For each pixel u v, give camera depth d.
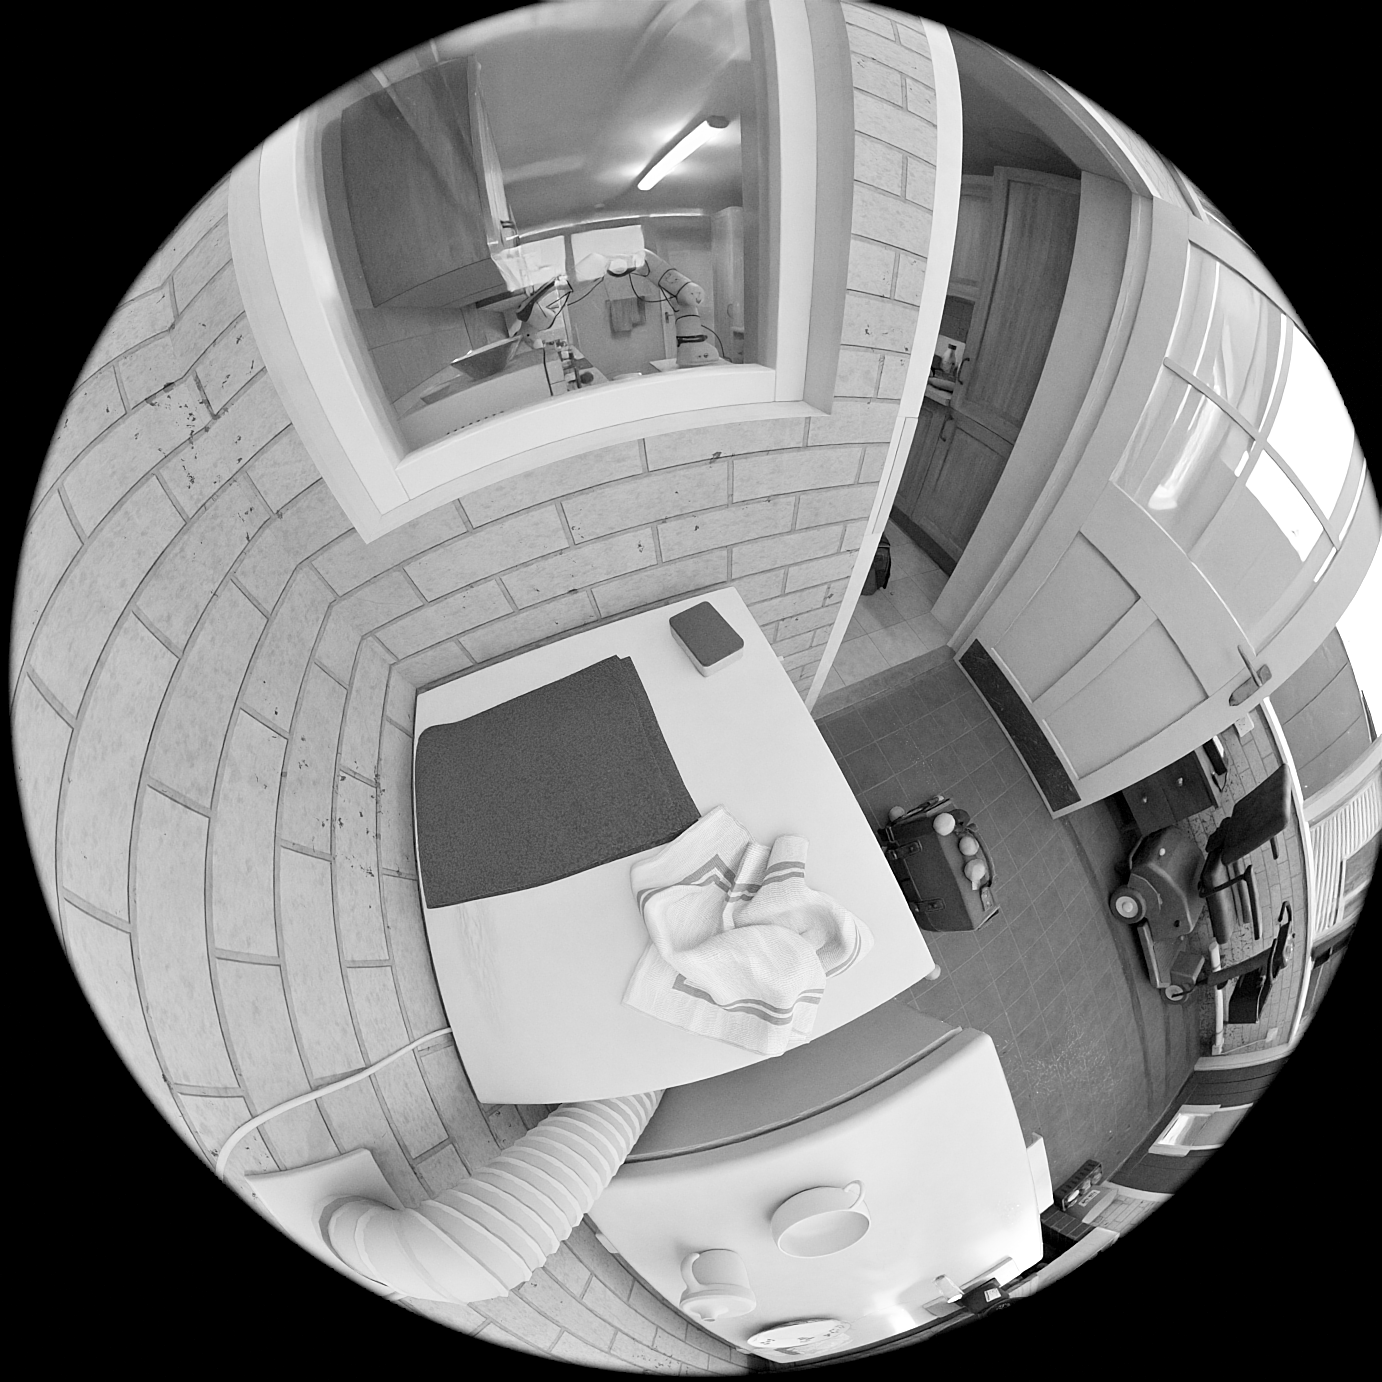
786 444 0.430
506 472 0.350
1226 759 0.445
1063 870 0.930
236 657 0.168
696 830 0.369
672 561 0.537
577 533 0.438
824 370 0.370
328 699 0.303
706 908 0.332
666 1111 0.301
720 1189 0.142
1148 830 0.764
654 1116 0.291
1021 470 0.887
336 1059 0.097
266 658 0.210
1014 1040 0.611
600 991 0.287
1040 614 0.975
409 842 0.375
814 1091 0.270
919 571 1.817
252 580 0.192
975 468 1.284
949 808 0.865
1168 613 0.486
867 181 0.128
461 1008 0.259
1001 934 0.861
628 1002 0.279
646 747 0.412
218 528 0.135
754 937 0.283
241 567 0.174
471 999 0.267
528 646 0.561
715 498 0.470
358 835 0.287
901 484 1.798
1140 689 0.631
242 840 0.131
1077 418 0.559
